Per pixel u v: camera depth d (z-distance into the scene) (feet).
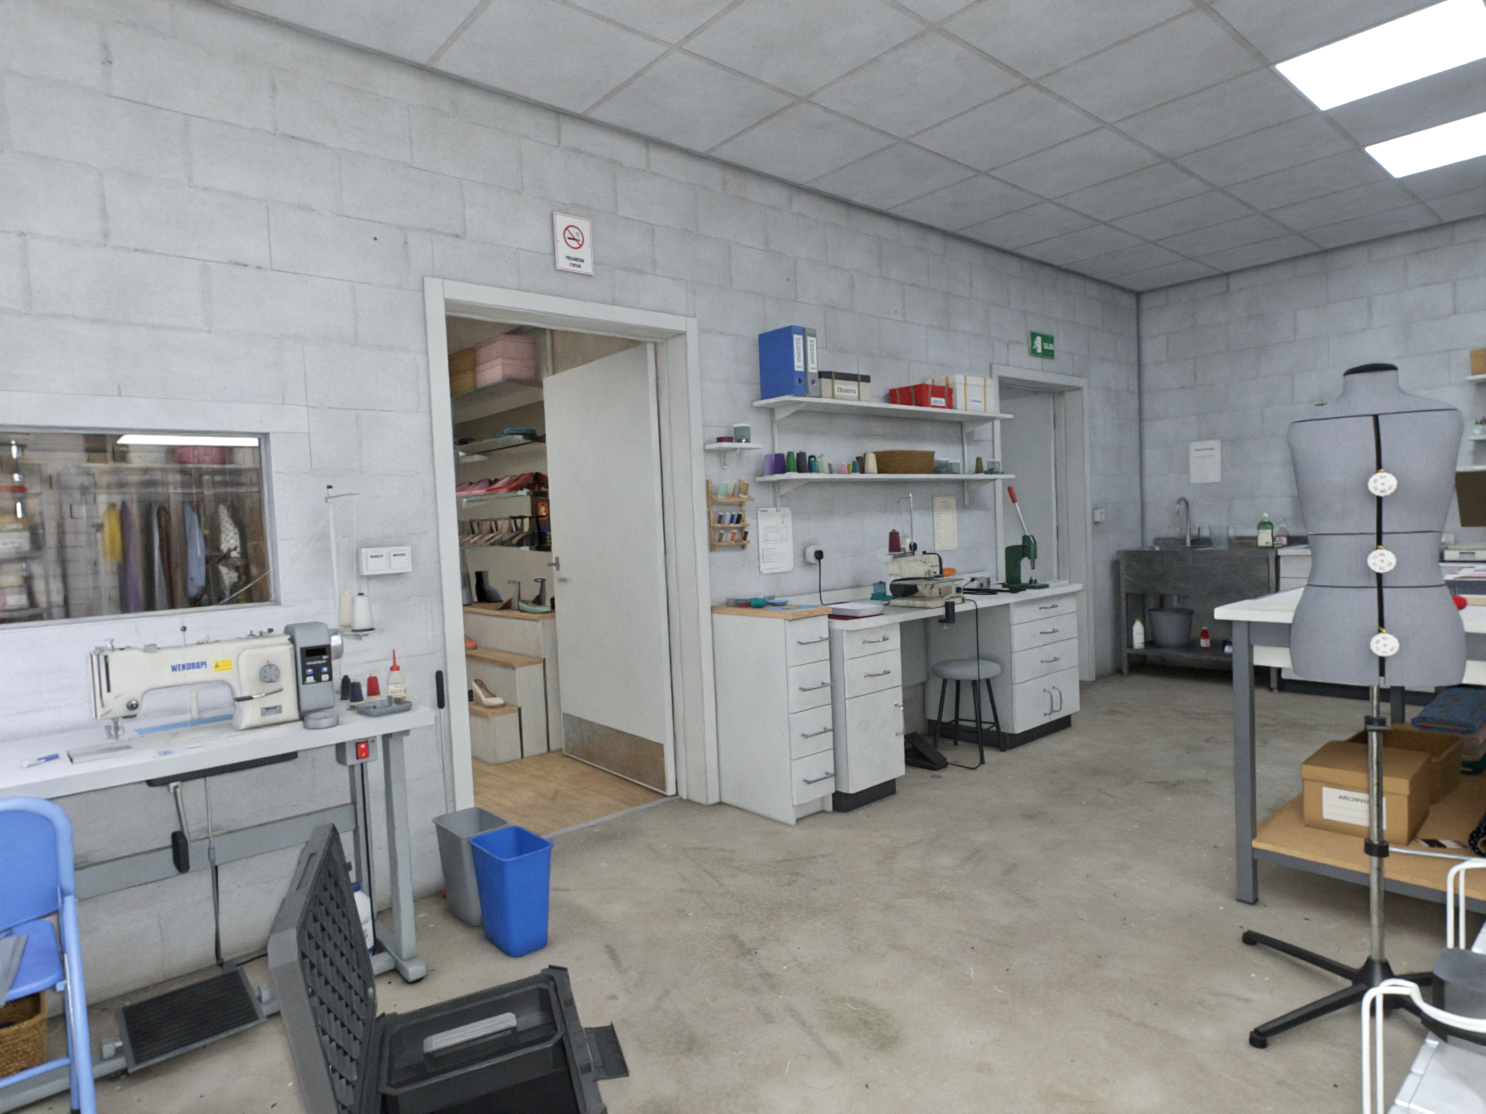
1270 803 11.367
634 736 13.377
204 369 8.220
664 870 10.056
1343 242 17.784
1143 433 21.383
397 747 7.814
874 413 14.406
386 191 9.333
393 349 9.384
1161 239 17.015
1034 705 14.650
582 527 14.281
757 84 10.247
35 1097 6.271
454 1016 5.882
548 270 10.622
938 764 13.470
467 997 5.988
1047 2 8.849
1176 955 7.671
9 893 5.189
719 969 7.780
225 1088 6.396
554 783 13.675
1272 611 8.169
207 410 8.237
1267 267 19.130
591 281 11.026
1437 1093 2.408
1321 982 7.145
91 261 7.647
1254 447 19.551
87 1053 5.189
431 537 9.674
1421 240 17.090
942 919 8.544
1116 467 20.602
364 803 7.748
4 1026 6.862
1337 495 6.338
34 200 7.387
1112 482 20.473
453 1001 5.958
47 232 7.445
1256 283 19.312
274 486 8.622
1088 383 19.674
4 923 5.241
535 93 10.234
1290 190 14.611
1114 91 10.824
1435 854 6.454
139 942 7.903
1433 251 16.963
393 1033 5.713
